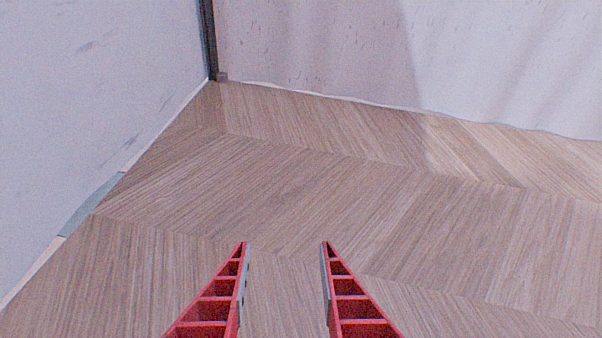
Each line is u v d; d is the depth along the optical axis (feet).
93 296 1.271
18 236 1.259
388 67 2.276
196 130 2.063
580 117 2.227
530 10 1.898
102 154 1.624
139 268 1.367
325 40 2.244
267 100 2.381
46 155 1.339
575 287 1.463
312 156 1.967
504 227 1.681
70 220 5.012
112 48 1.529
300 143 2.049
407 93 2.389
